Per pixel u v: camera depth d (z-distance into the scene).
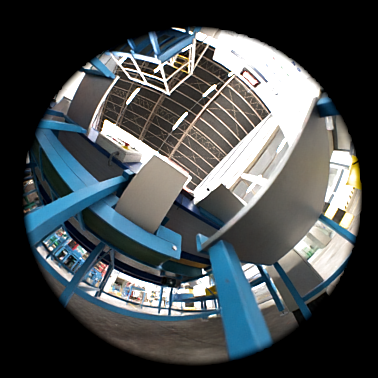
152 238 0.321
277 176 0.085
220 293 0.063
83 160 0.394
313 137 0.052
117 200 0.328
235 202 0.583
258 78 0.573
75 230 0.820
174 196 0.419
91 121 0.225
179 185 0.433
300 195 0.103
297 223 0.146
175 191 0.422
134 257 0.347
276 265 0.276
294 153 0.070
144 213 0.358
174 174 0.426
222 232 0.122
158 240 0.333
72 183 0.169
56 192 0.159
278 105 0.830
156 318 0.228
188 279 1.210
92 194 0.187
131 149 0.467
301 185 0.093
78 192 0.144
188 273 1.153
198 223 0.698
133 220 0.335
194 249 0.863
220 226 0.661
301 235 0.207
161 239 0.348
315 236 1.154
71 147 0.307
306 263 0.163
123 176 0.384
